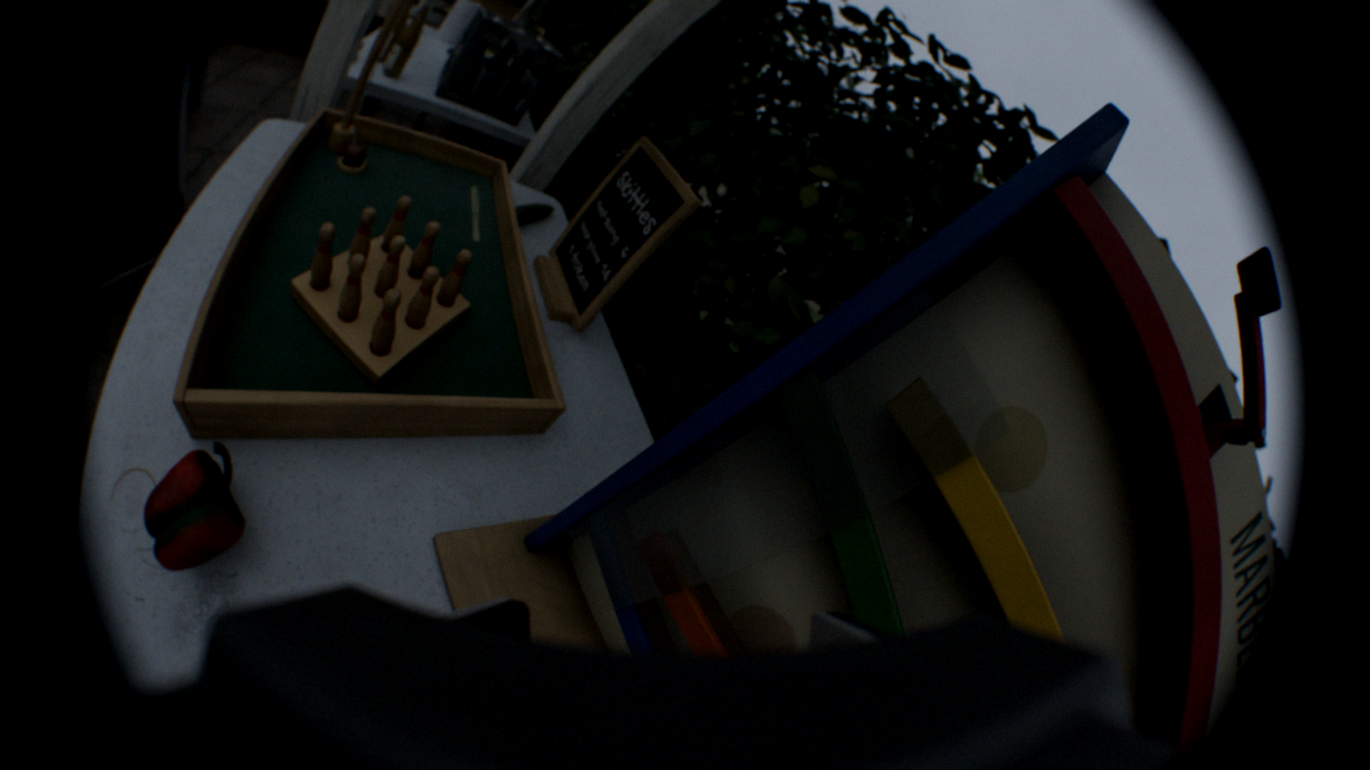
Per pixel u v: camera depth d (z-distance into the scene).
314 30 0.789
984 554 0.123
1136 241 0.084
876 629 0.068
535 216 0.656
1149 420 0.080
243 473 0.162
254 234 0.199
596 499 0.270
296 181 0.263
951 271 0.141
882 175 0.463
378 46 0.236
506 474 0.387
